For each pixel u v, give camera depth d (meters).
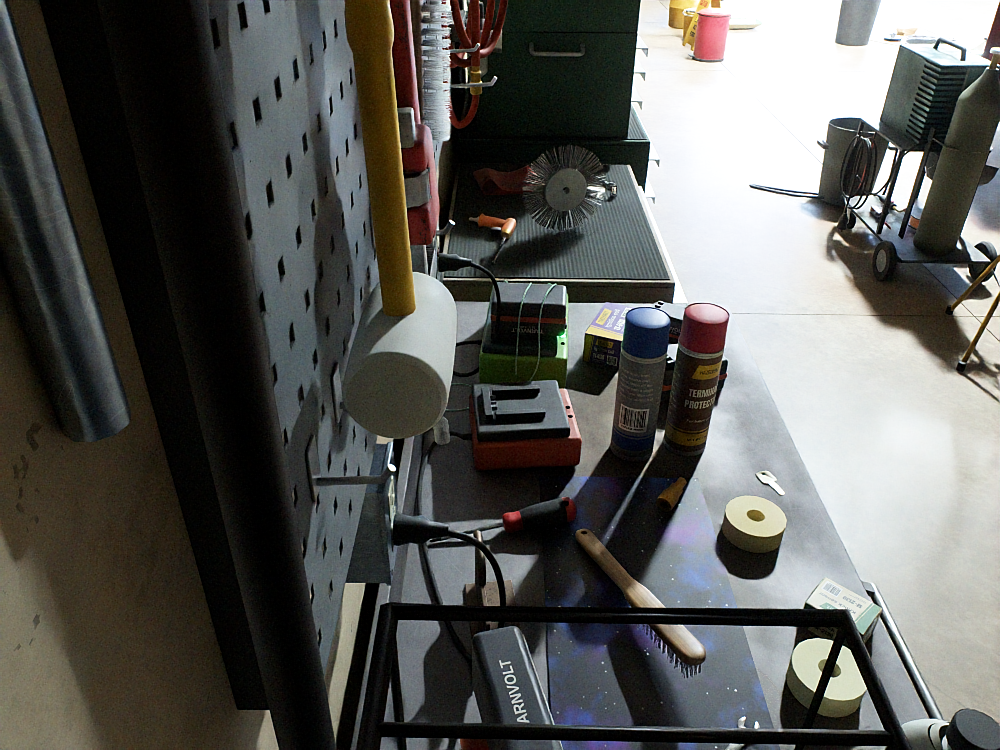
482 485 1.176
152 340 0.335
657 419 1.205
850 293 3.636
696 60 7.631
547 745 0.561
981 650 2.013
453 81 2.420
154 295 0.323
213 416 0.171
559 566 1.040
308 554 0.453
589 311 1.621
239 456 0.177
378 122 0.377
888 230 3.876
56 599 0.279
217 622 0.432
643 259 1.755
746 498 1.109
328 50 0.488
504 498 1.153
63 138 0.280
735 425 1.301
